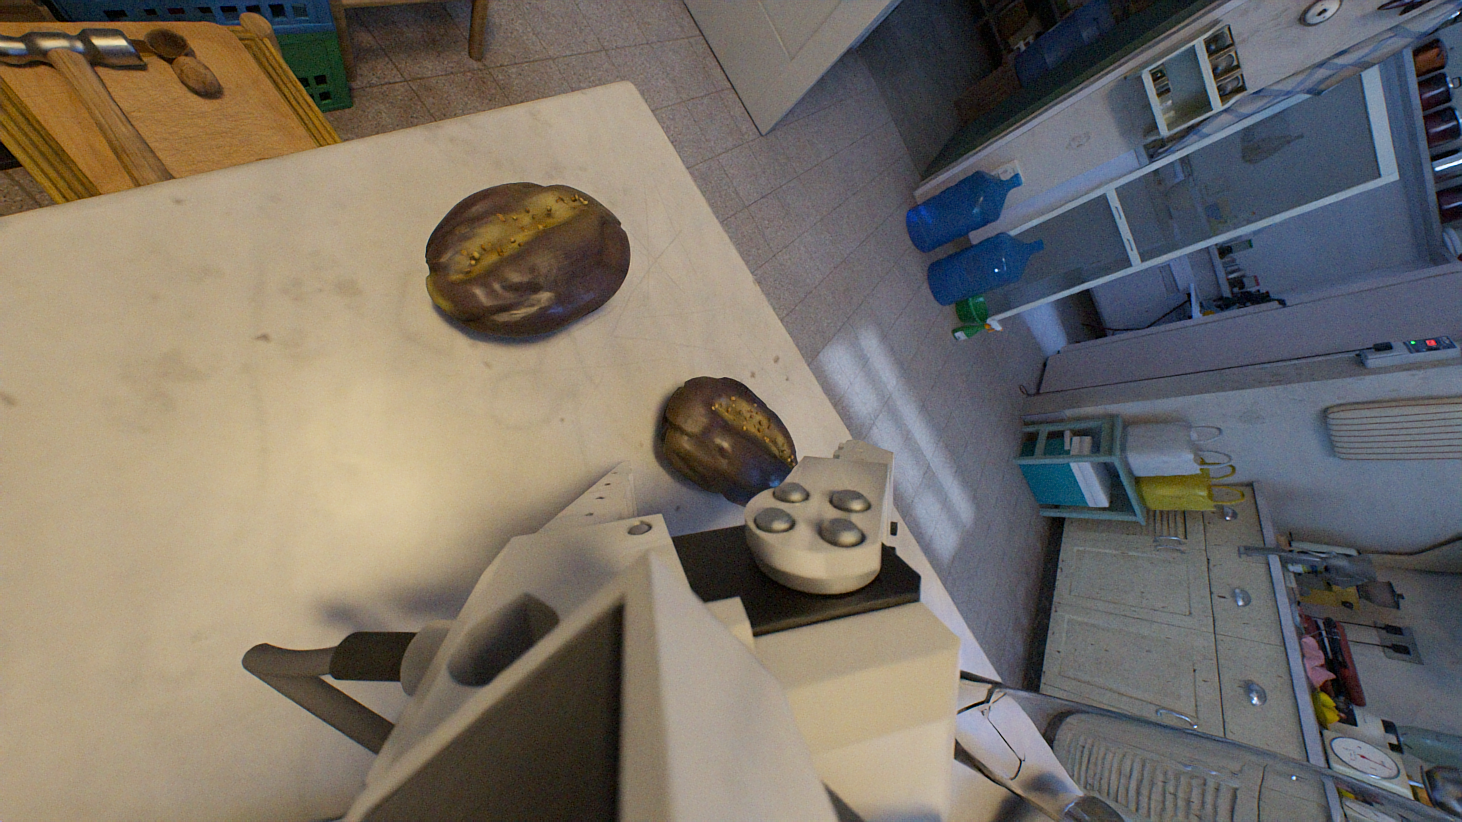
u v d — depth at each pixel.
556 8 1.174
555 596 0.054
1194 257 3.459
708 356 0.182
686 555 0.067
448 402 0.122
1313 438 1.906
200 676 0.087
